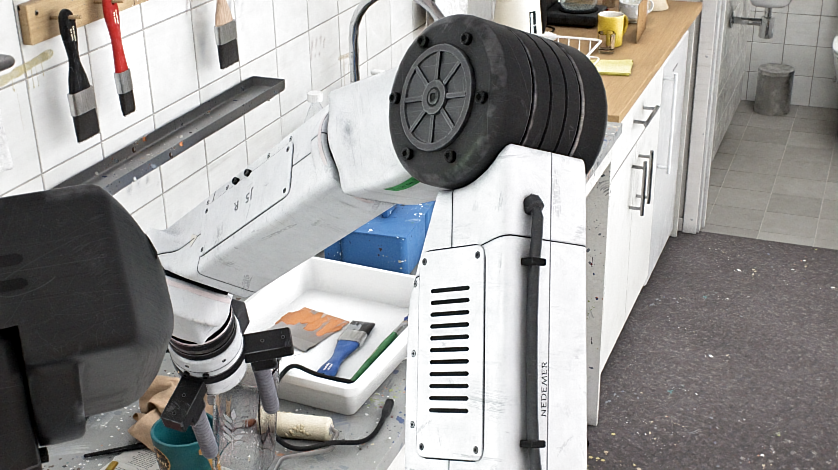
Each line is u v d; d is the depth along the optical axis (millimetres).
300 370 1826
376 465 1597
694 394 3396
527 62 663
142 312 375
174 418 1046
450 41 678
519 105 653
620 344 3669
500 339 639
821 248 4285
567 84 681
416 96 695
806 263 4173
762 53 5761
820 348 3625
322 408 1726
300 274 2059
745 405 3339
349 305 2022
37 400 359
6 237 359
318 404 1724
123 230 382
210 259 893
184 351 1034
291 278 2032
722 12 4113
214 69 2216
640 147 3399
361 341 1881
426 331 685
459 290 666
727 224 4493
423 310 689
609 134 2809
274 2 2398
